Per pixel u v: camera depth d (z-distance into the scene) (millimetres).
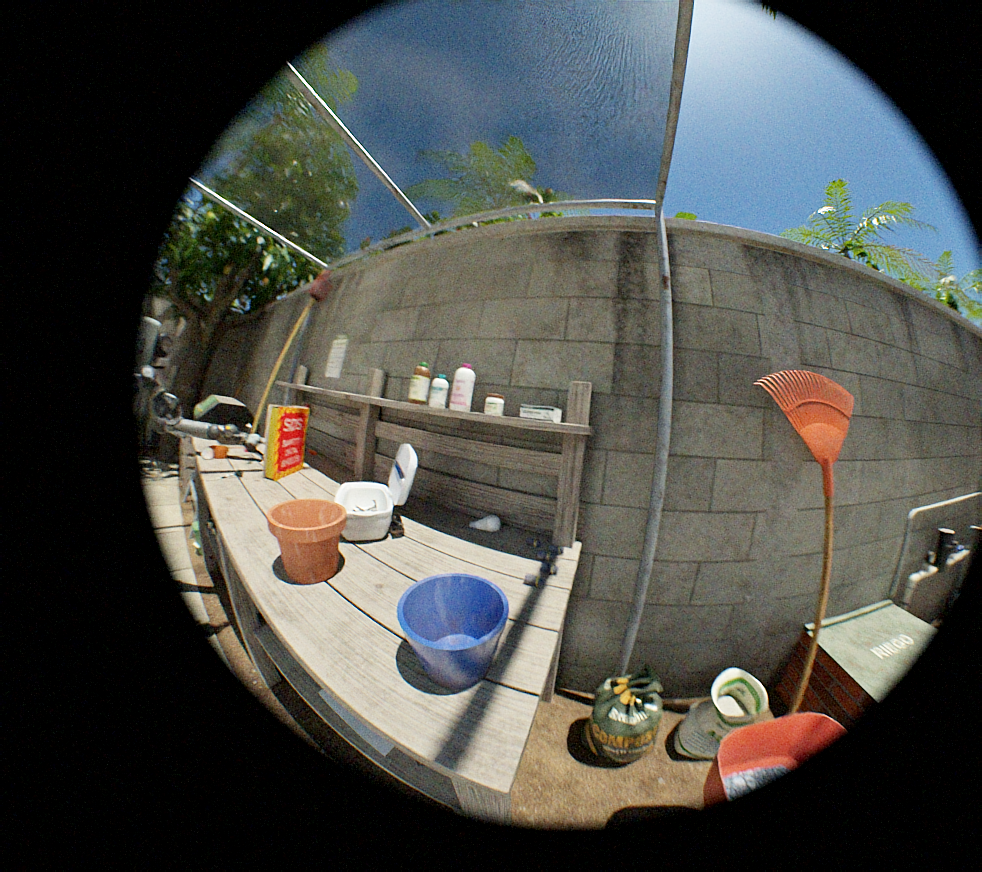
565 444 728
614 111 500
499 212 979
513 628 315
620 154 671
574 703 551
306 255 1083
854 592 472
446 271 1059
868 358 641
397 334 1046
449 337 977
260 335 1637
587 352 860
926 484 451
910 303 595
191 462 646
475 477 850
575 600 710
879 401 602
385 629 230
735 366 761
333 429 1043
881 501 527
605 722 345
